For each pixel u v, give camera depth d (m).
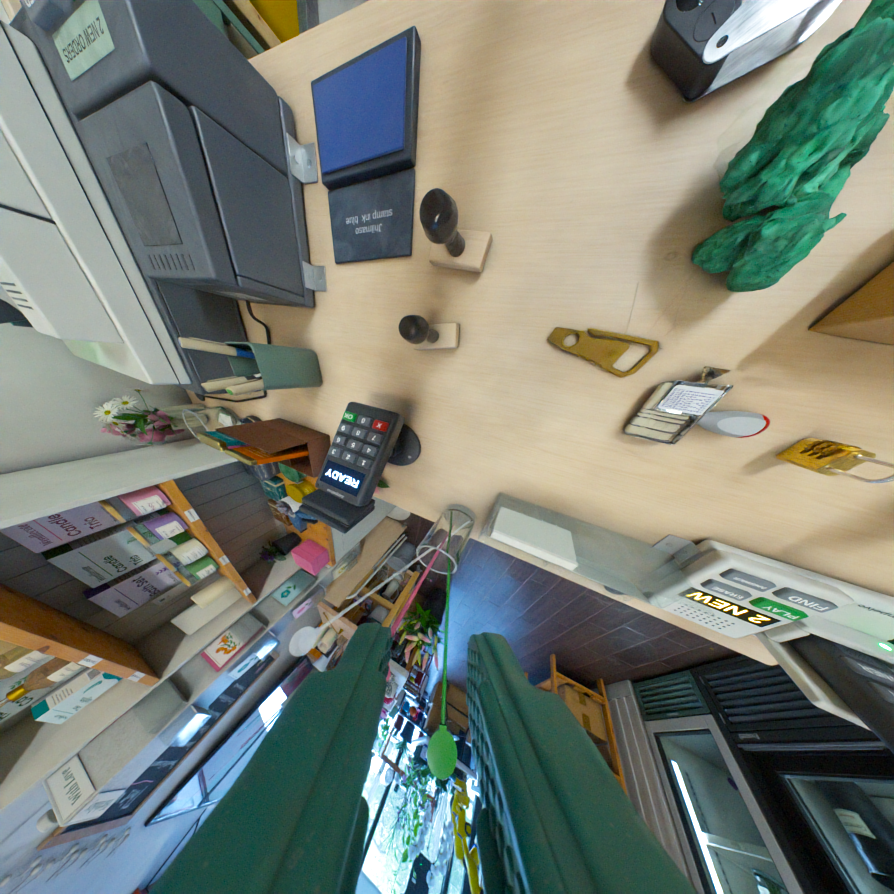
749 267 0.121
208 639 0.774
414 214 0.205
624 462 0.227
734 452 0.187
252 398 0.465
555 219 0.169
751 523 0.205
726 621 0.224
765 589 0.192
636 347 0.183
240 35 0.486
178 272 0.221
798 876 0.782
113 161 0.188
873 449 0.156
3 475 0.422
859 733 0.789
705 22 0.107
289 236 0.240
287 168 0.218
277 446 0.346
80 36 0.150
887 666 0.182
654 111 0.132
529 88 0.147
